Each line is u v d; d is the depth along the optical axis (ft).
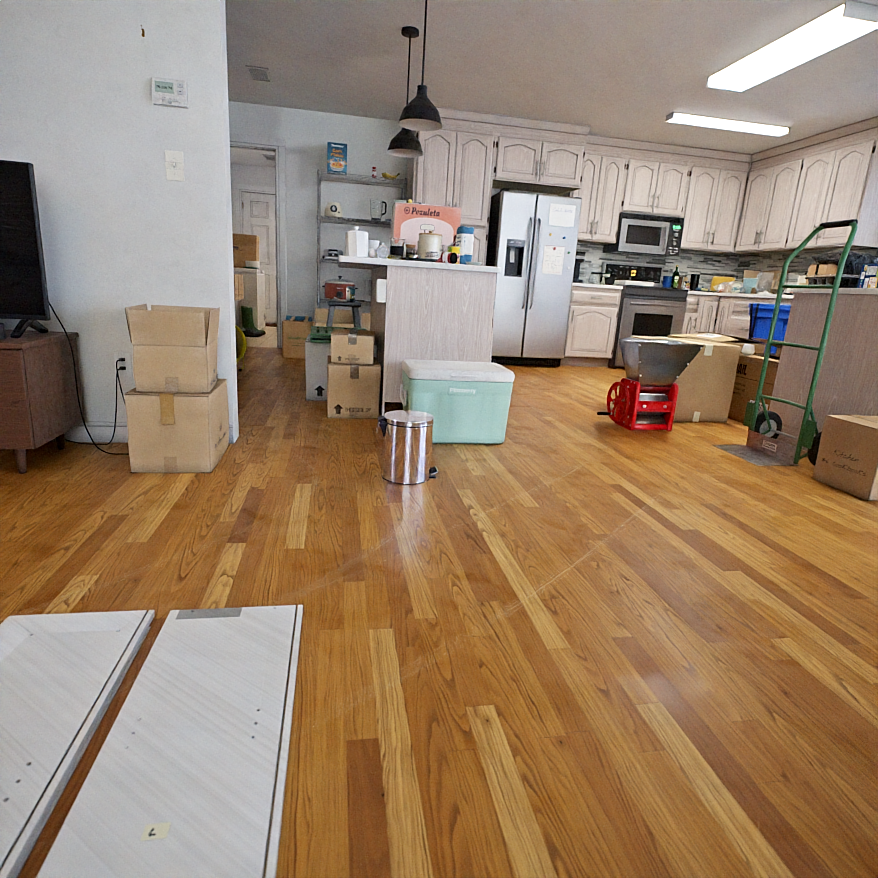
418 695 3.645
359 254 10.059
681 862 2.669
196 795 2.793
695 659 4.194
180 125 7.576
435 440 9.443
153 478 7.109
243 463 7.887
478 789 2.988
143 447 7.187
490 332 10.796
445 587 4.975
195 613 4.276
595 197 20.200
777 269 20.946
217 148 7.723
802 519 7.130
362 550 5.560
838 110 15.687
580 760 3.217
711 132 18.447
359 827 2.739
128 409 7.039
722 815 2.928
